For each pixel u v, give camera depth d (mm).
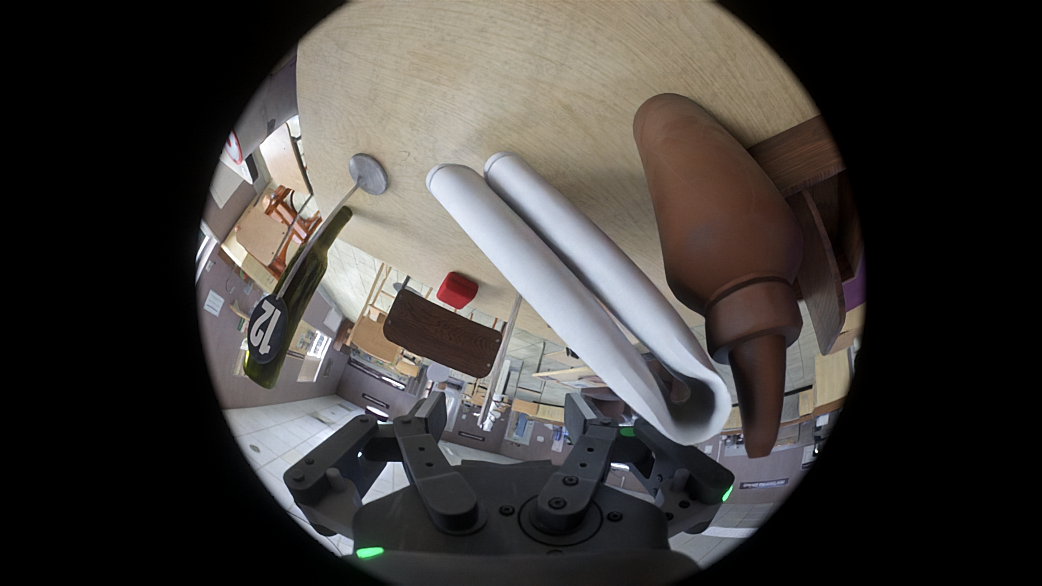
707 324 66
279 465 1217
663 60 100
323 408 4758
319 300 4274
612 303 77
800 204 91
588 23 93
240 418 1238
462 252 355
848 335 461
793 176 83
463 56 128
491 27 105
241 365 1629
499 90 152
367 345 1477
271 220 679
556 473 54
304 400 4254
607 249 85
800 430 2460
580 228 95
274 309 148
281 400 2973
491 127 182
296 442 2095
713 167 63
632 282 73
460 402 9984
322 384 5682
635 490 5825
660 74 110
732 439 4027
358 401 7800
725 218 55
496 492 52
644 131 117
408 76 143
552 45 113
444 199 152
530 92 149
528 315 485
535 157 200
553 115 163
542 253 93
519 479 59
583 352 69
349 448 56
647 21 79
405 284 852
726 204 55
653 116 110
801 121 73
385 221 333
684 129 84
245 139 132
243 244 588
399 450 78
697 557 1197
